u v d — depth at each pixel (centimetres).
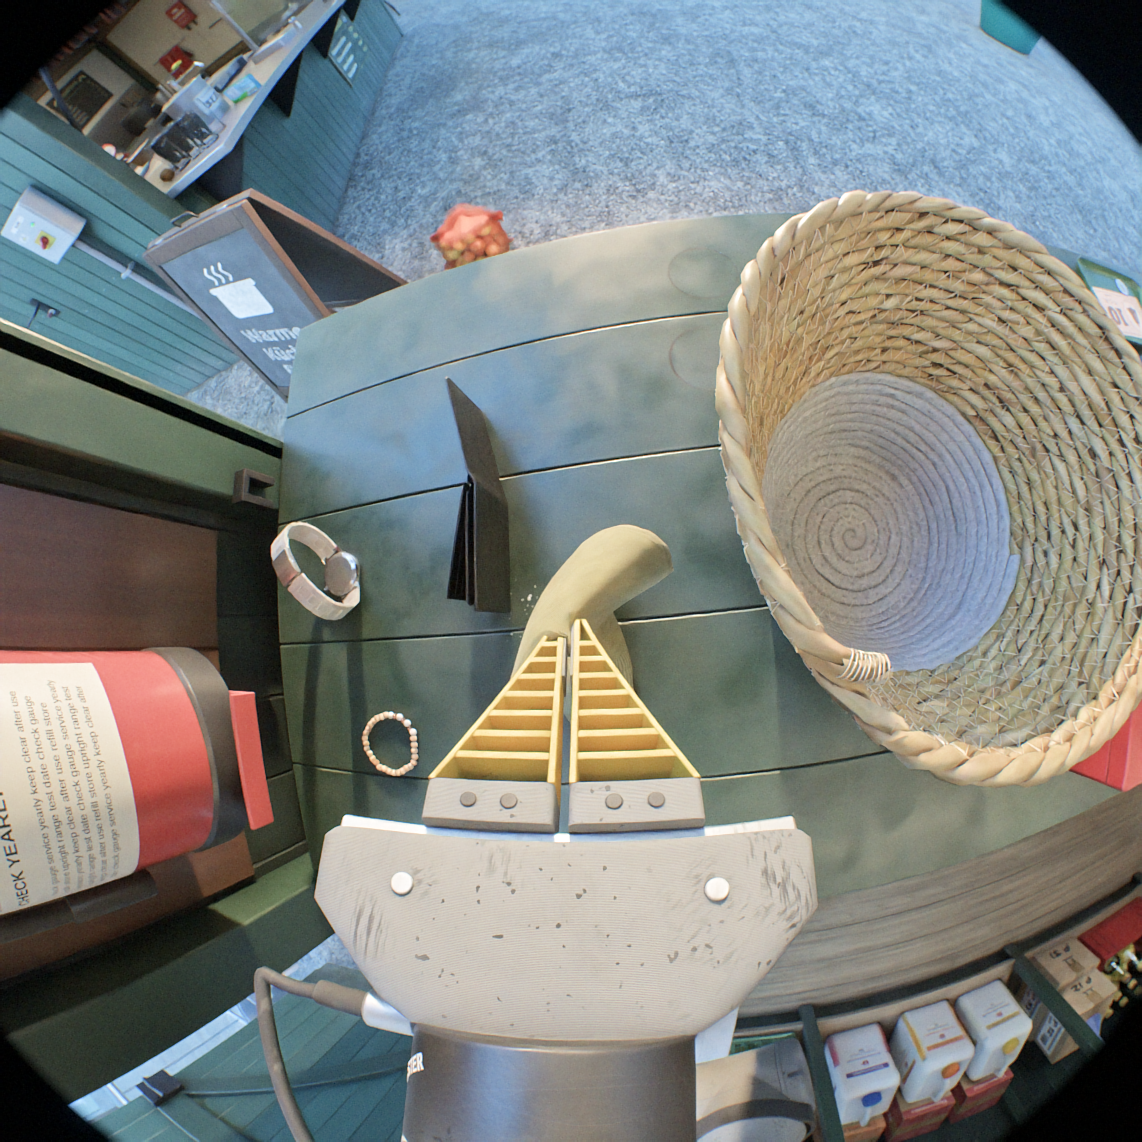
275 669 49.6
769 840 9.6
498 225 129.9
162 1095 36.8
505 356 40.7
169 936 23.7
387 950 8.0
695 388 36.2
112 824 14.7
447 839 10.3
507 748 13.7
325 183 162.1
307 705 42.7
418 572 40.6
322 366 46.6
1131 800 67.7
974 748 11.9
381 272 108.8
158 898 25.3
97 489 28.2
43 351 18.0
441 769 12.3
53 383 19.5
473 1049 5.4
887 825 28.8
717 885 8.7
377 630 41.2
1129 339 21.5
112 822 14.7
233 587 44.8
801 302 17.0
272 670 49.1
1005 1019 50.3
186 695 23.0
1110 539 12.4
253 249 75.2
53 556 23.0
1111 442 11.7
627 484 36.9
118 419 26.2
